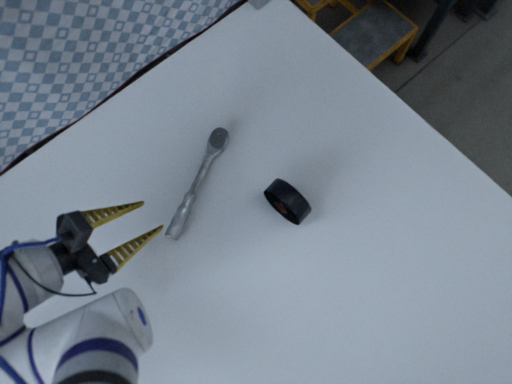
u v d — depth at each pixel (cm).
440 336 77.3
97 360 46.5
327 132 90.3
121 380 45.0
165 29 90.0
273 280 80.2
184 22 92.1
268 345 76.5
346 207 85.0
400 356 76.1
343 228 83.6
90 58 80.5
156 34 89.3
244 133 90.0
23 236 82.4
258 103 92.3
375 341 76.9
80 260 64.5
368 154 88.7
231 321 77.7
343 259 81.6
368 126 90.8
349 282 80.2
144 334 57.3
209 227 83.3
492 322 78.2
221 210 84.5
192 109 91.7
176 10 87.7
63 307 78.2
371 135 90.1
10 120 78.8
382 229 83.6
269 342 76.6
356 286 80.0
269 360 75.7
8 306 55.7
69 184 85.9
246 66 95.3
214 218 83.9
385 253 82.1
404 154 88.8
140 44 88.3
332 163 88.0
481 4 195.5
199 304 78.6
